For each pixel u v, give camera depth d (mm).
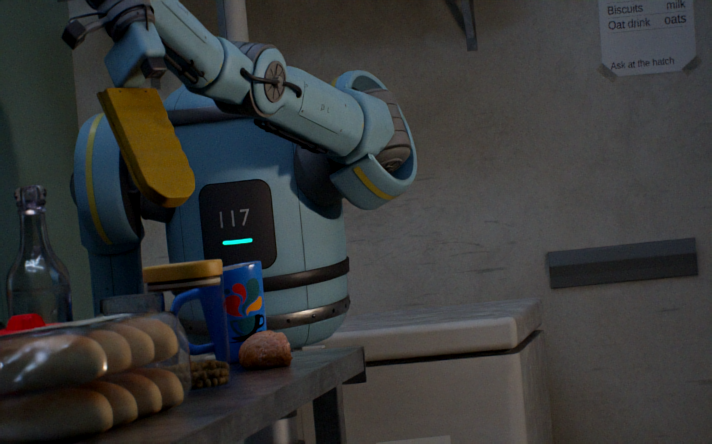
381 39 4249
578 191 4166
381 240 4257
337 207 3262
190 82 2718
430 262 4235
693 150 4115
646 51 4129
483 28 4202
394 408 3606
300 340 3214
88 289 4365
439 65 4223
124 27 2492
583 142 4162
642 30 4130
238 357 2387
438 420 3590
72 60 4389
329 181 3170
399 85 4242
